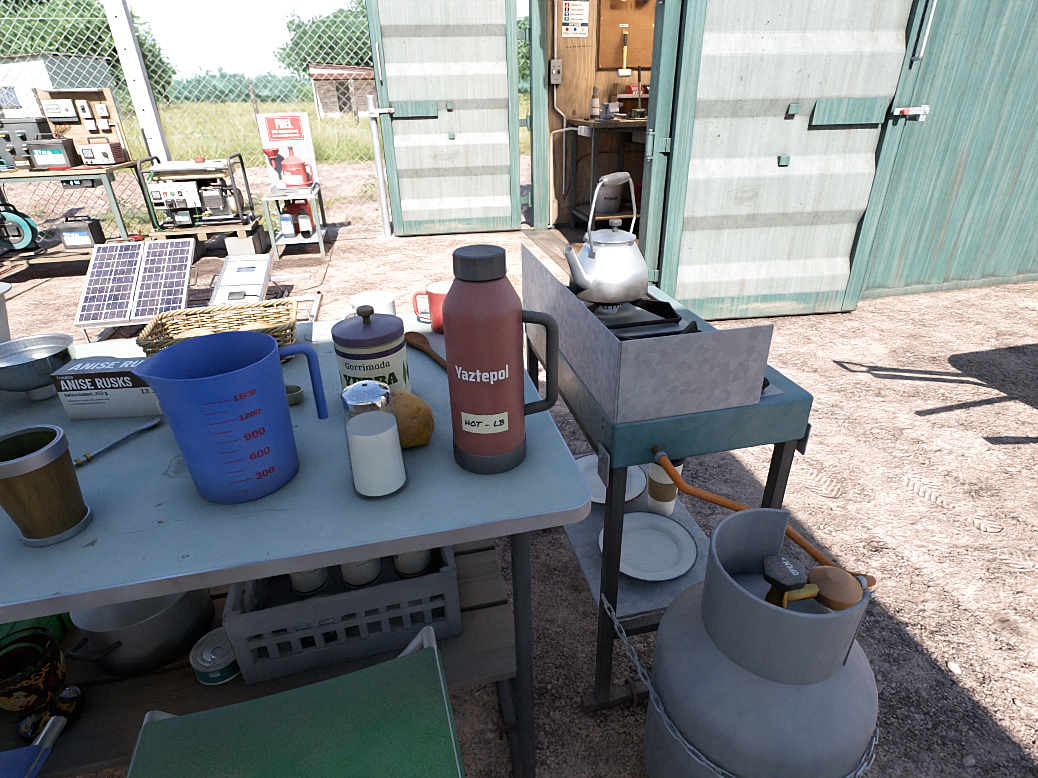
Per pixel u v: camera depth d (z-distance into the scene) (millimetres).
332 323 1174
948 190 3157
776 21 2441
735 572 872
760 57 2466
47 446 575
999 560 1491
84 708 905
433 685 756
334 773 670
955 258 3387
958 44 2773
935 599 1383
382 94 4427
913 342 2749
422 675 771
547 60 4483
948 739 1089
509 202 4949
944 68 2828
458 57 4420
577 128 4532
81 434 804
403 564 1111
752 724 713
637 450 861
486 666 957
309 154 4503
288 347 674
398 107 4491
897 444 1978
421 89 4453
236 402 604
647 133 2625
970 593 1397
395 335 784
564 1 4359
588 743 1095
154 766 673
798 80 2526
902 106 2624
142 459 745
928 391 2310
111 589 552
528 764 905
